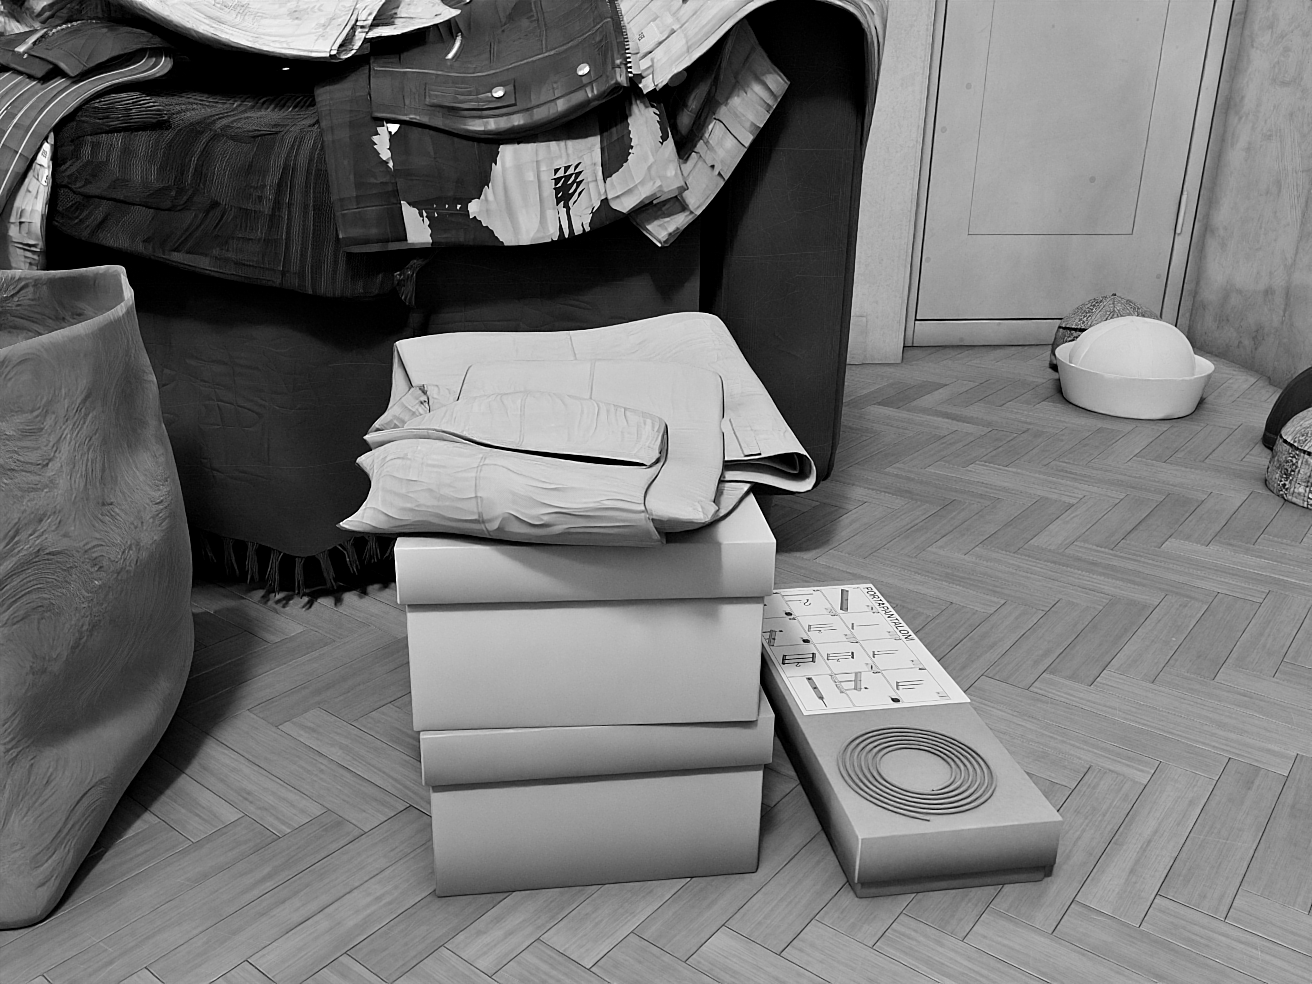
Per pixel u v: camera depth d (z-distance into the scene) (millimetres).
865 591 1030
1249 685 982
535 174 964
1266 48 1992
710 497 631
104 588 696
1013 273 2166
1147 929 699
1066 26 2023
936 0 1977
